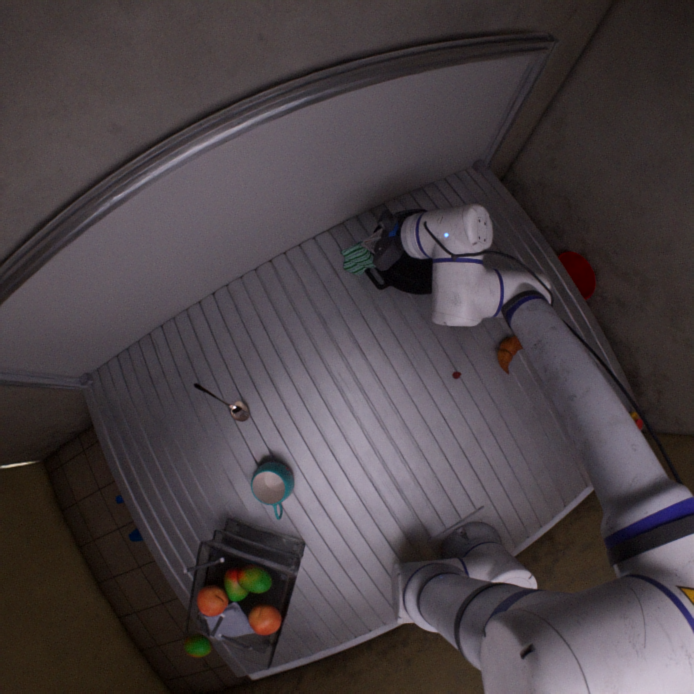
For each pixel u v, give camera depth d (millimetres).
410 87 594
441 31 598
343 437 898
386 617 762
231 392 923
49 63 263
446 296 548
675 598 125
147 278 721
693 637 97
